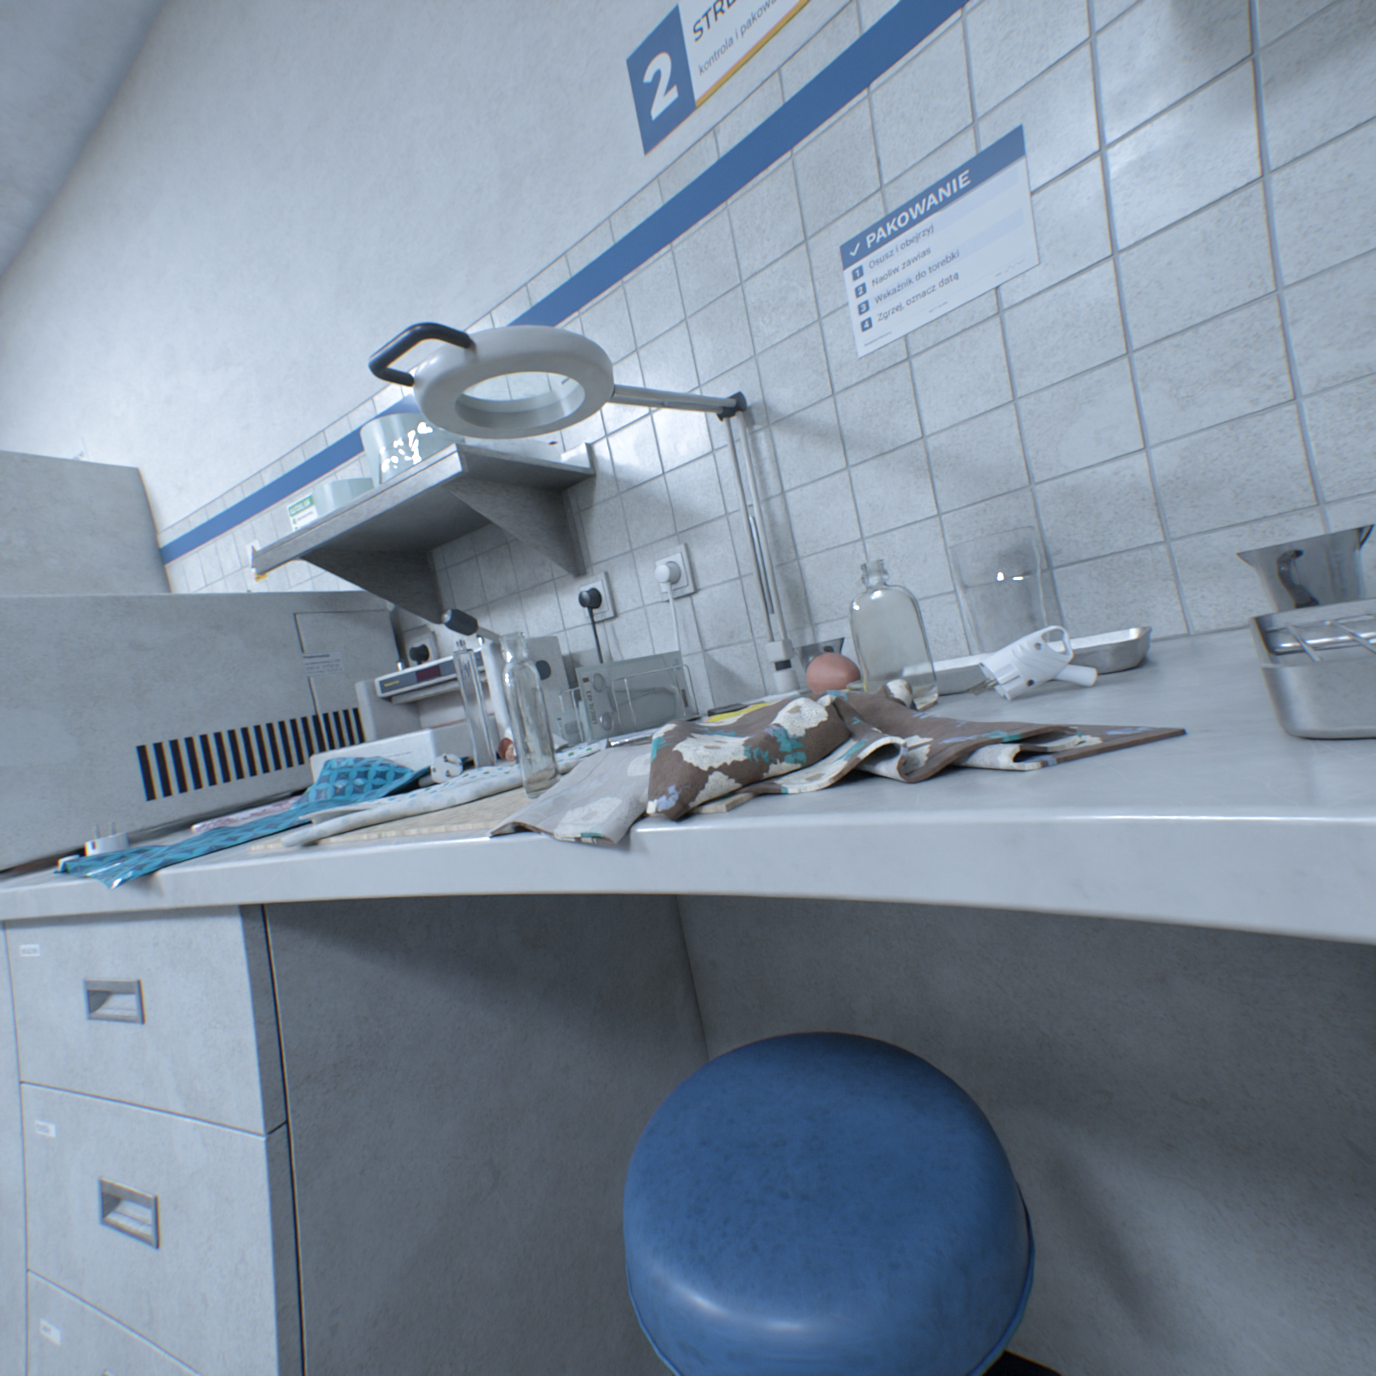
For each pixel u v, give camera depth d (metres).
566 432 1.270
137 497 2.225
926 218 0.896
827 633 1.018
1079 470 0.830
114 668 1.225
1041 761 0.326
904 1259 0.538
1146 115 0.784
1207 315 0.765
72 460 2.140
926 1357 0.514
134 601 1.261
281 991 0.733
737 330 1.053
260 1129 0.716
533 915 0.973
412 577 1.499
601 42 1.150
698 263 1.080
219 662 1.330
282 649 1.412
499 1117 0.892
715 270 1.065
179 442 2.093
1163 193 0.779
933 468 0.914
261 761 1.349
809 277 0.985
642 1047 1.091
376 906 0.812
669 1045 1.137
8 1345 1.095
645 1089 1.083
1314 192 0.726
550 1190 0.933
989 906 0.278
